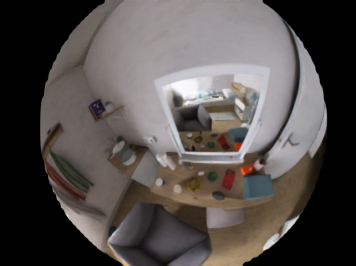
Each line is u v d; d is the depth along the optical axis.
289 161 0.287
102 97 0.568
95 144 0.665
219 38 0.187
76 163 0.323
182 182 0.499
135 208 0.352
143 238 0.207
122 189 0.934
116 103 0.569
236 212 0.347
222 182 0.418
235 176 0.424
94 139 0.658
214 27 0.157
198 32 0.190
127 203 0.797
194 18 0.144
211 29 0.167
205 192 0.403
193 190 0.419
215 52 0.233
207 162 0.579
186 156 0.661
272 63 0.147
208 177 0.469
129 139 0.952
